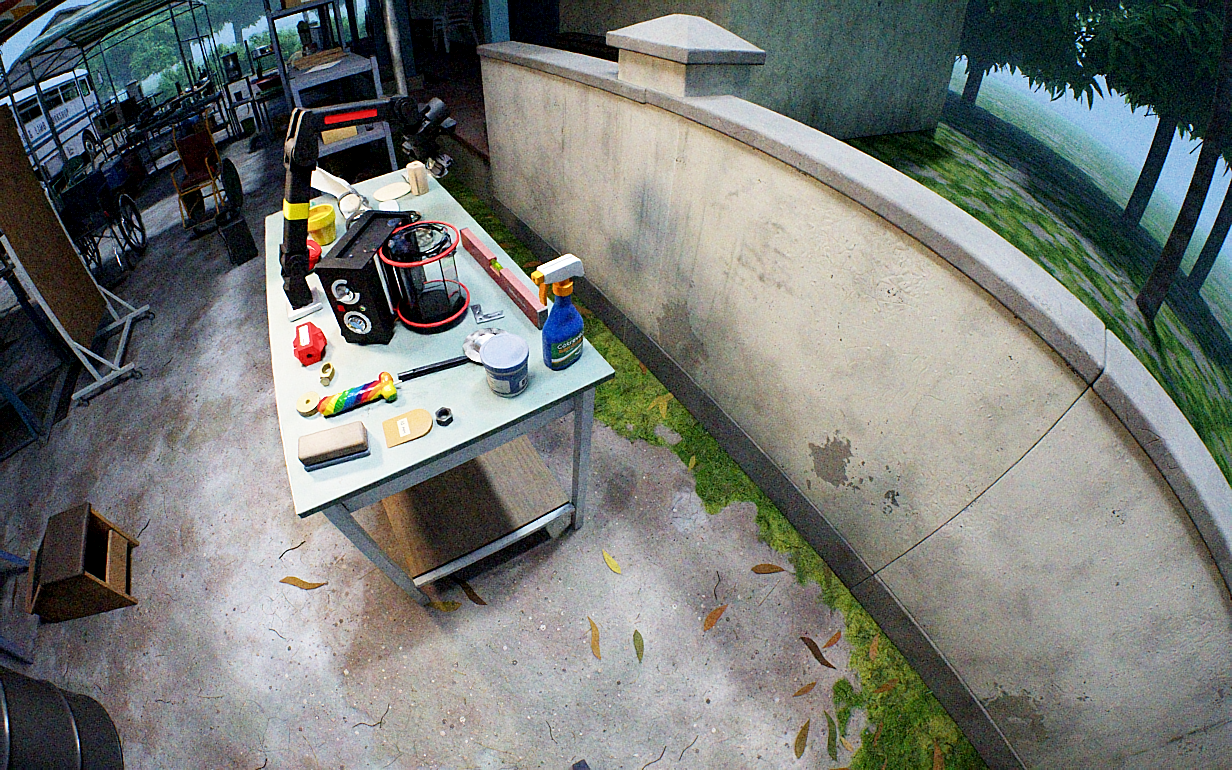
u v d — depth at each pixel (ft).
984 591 2.195
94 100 25.516
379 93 5.847
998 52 24.032
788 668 3.308
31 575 3.061
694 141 3.730
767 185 3.235
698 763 2.800
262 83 14.564
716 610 3.825
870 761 2.413
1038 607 1.679
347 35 46.814
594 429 5.461
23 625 2.862
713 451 5.143
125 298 8.274
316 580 4.144
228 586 3.985
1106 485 1.218
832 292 3.065
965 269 1.955
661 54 3.421
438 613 3.960
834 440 3.516
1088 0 8.829
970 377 2.152
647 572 4.193
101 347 7.032
